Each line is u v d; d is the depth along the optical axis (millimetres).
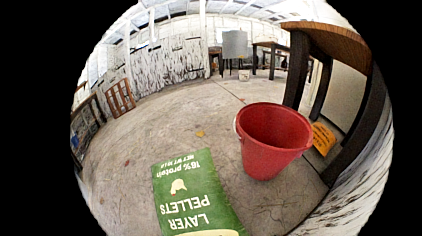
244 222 249
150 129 661
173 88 1648
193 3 884
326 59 351
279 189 333
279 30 2799
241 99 971
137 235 107
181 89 1483
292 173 378
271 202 297
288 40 3270
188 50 1385
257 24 2467
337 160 237
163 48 1127
